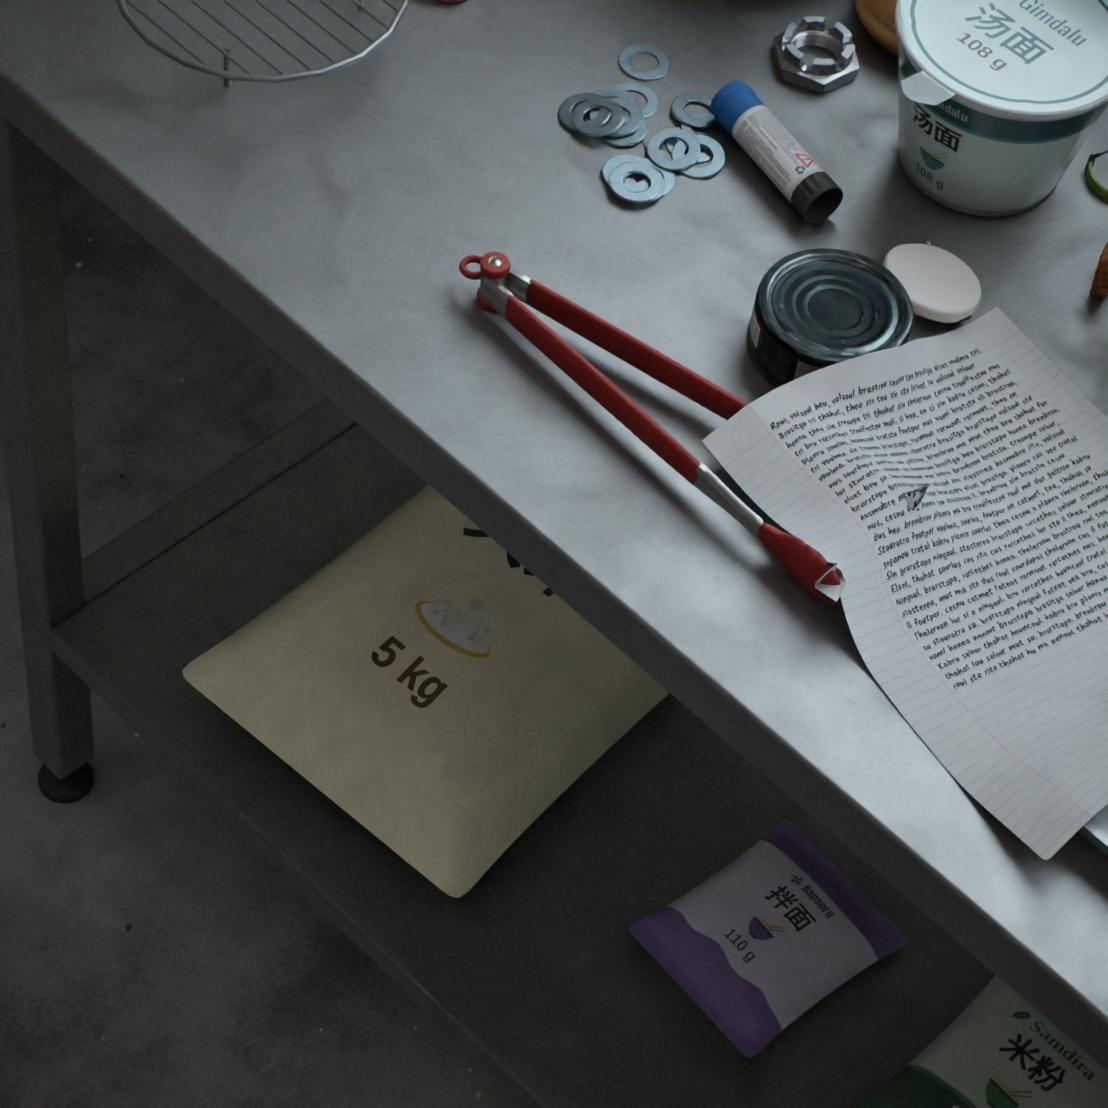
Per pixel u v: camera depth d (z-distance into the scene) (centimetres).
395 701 194.8
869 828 133.2
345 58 160.4
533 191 155.5
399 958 190.1
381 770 193.0
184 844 221.1
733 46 164.3
